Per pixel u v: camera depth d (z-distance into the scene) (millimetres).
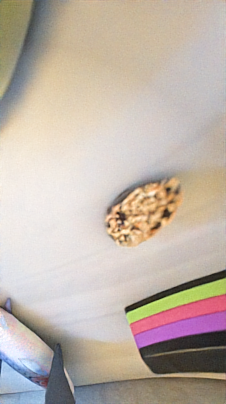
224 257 140
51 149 118
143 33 103
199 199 124
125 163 117
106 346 209
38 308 196
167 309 145
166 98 108
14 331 189
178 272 147
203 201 124
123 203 110
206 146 115
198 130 112
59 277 170
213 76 107
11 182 132
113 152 115
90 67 106
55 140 116
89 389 257
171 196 104
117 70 106
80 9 103
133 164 117
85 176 122
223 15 103
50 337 218
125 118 110
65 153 118
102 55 105
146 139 113
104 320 188
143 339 142
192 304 137
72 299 181
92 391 253
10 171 128
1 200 141
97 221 136
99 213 133
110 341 203
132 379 237
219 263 142
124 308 174
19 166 126
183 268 145
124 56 105
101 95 108
